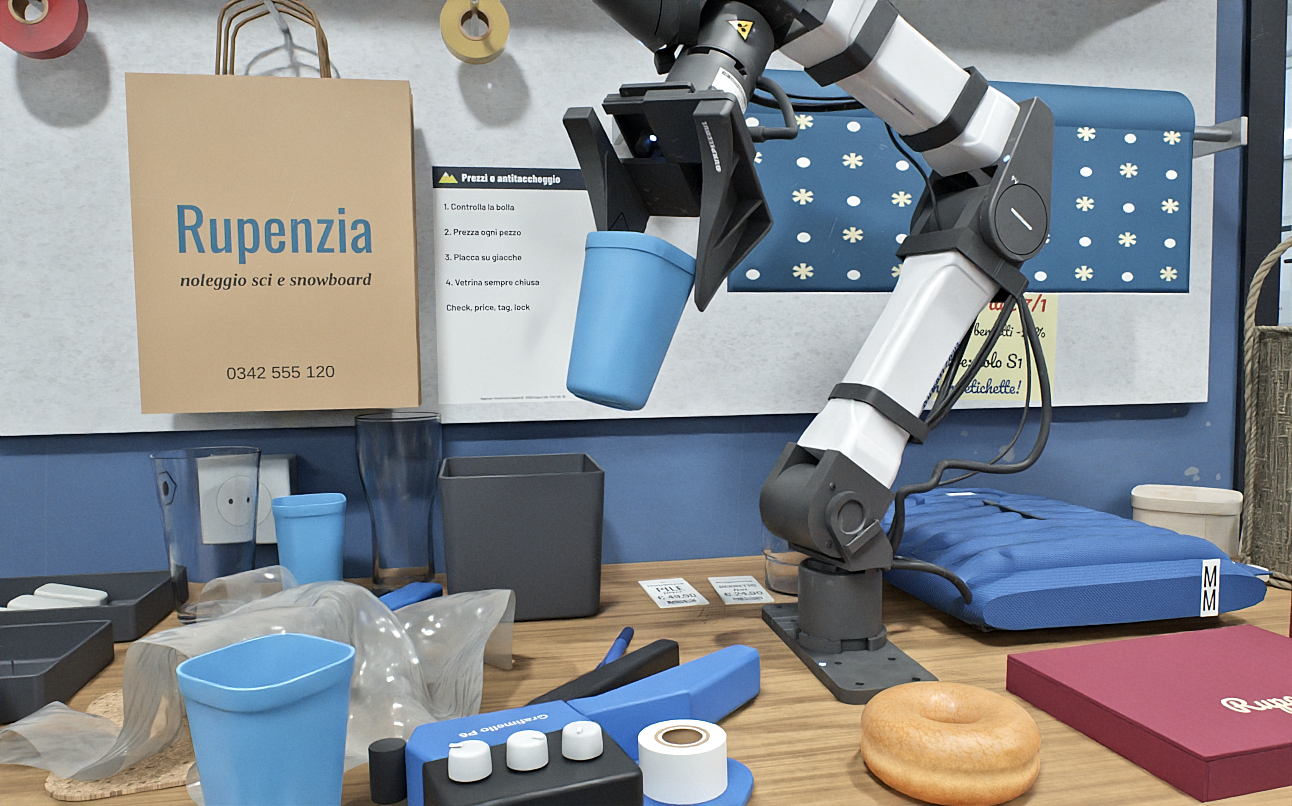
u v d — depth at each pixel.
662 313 0.538
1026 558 0.707
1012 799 0.458
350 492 0.922
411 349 0.830
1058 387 1.036
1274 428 0.835
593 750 0.413
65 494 0.874
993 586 0.685
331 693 0.391
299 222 0.804
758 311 0.965
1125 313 1.045
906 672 0.611
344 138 0.806
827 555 0.664
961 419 1.039
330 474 0.917
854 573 0.654
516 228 0.913
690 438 0.982
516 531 0.757
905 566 0.670
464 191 0.901
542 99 0.909
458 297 0.908
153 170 0.779
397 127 0.813
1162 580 0.698
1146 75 1.028
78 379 0.850
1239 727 0.480
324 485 0.917
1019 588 0.681
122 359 0.856
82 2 0.783
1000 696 0.492
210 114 0.784
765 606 0.772
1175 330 1.059
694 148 0.554
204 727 0.376
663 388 0.952
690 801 0.440
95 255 0.845
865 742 0.482
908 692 0.501
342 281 0.814
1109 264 0.898
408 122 0.815
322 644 0.424
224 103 0.786
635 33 0.590
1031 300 1.022
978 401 1.019
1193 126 0.902
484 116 0.900
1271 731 0.474
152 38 0.840
